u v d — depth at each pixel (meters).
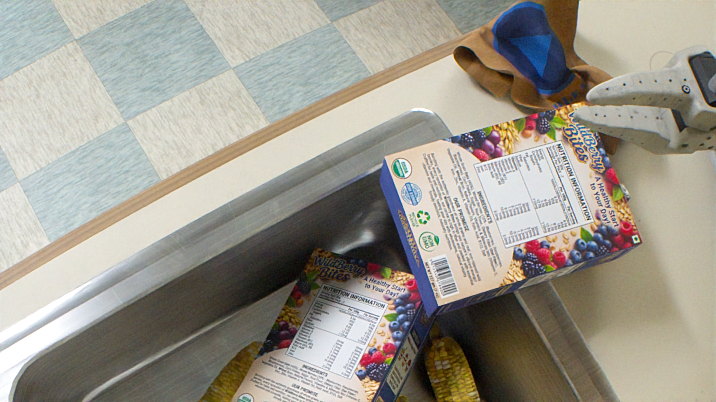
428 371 0.741
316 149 0.619
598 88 0.319
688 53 0.309
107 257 0.608
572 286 0.601
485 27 0.619
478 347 0.720
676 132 0.339
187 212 0.613
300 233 0.668
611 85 0.315
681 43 0.637
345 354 0.667
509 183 0.546
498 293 0.582
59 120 1.598
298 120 0.623
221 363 0.768
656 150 0.360
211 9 1.635
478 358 0.733
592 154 0.536
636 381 0.590
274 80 1.605
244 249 0.630
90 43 1.626
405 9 1.632
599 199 0.534
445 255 0.551
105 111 1.599
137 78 1.610
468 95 0.626
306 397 0.669
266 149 0.620
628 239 0.529
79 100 1.605
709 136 0.325
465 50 0.614
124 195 1.570
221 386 0.723
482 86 0.628
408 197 0.558
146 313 0.645
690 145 0.337
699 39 0.638
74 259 0.608
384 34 1.621
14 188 1.577
